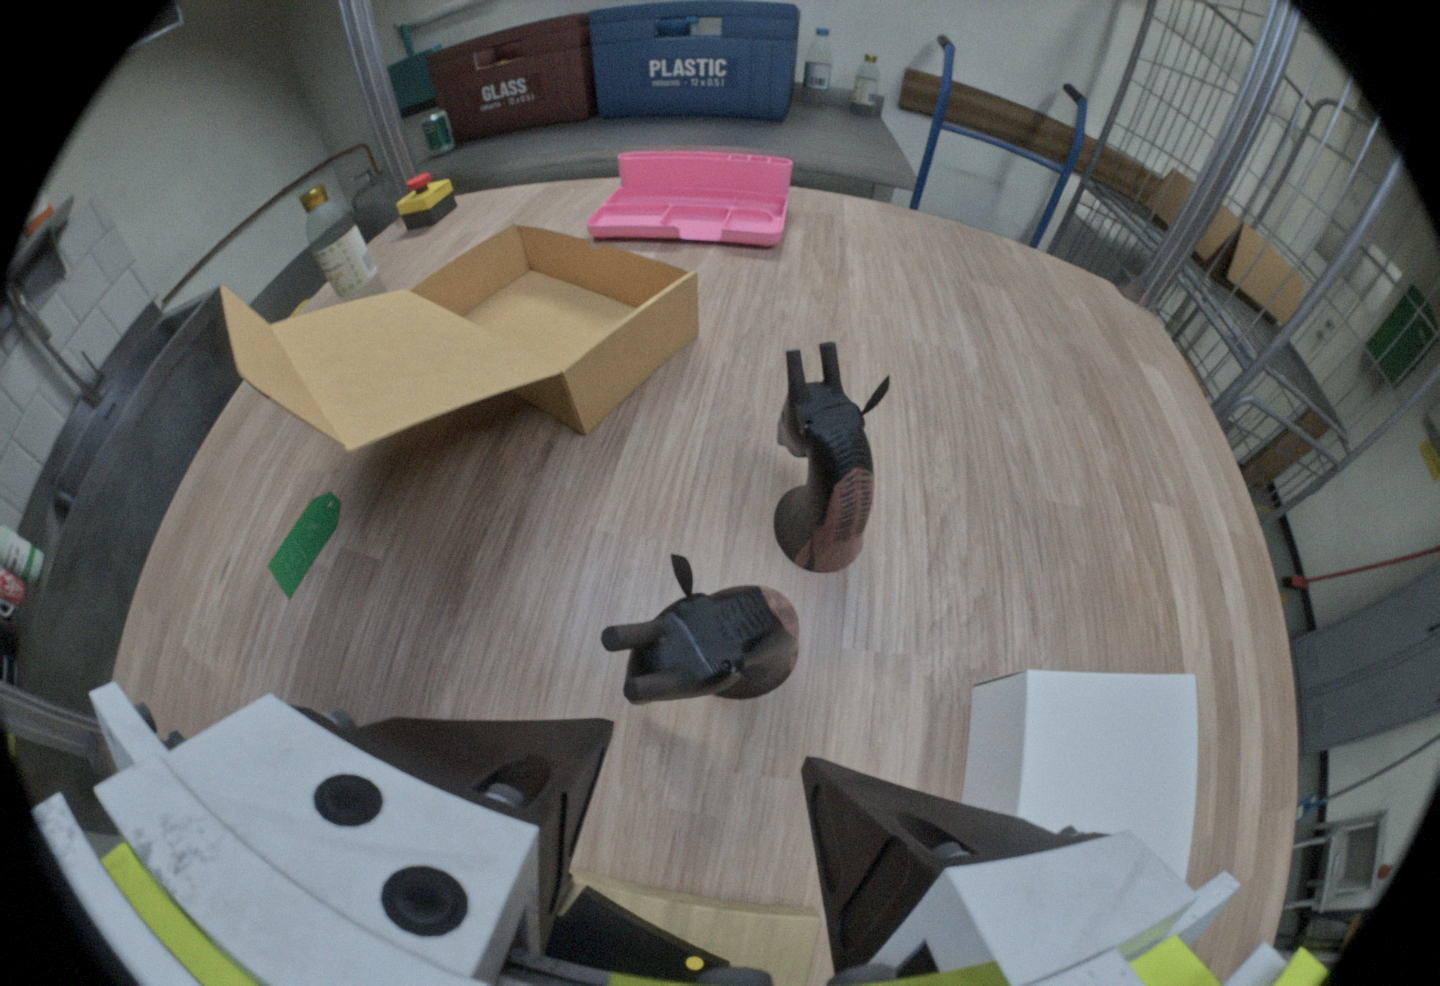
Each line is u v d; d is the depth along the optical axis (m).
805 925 0.146
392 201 1.136
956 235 0.491
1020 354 0.366
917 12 0.541
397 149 0.436
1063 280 0.469
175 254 0.463
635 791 0.193
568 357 0.334
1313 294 0.196
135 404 0.315
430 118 0.577
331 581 0.236
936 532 0.269
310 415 0.130
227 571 0.228
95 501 0.238
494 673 0.218
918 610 0.244
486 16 0.585
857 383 0.329
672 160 0.433
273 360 0.140
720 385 0.323
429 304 0.279
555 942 0.129
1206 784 0.165
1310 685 0.731
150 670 0.164
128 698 0.139
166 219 0.371
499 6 0.564
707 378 0.326
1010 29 0.495
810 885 0.170
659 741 0.207
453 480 0.278
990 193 0.941
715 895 0.167
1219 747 0.178
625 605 0.242
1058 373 0.358
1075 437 0.317
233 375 0.571
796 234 0.449
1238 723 0.183
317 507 0.263
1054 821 0.136
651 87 0.628
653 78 0.609
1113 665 0.222
